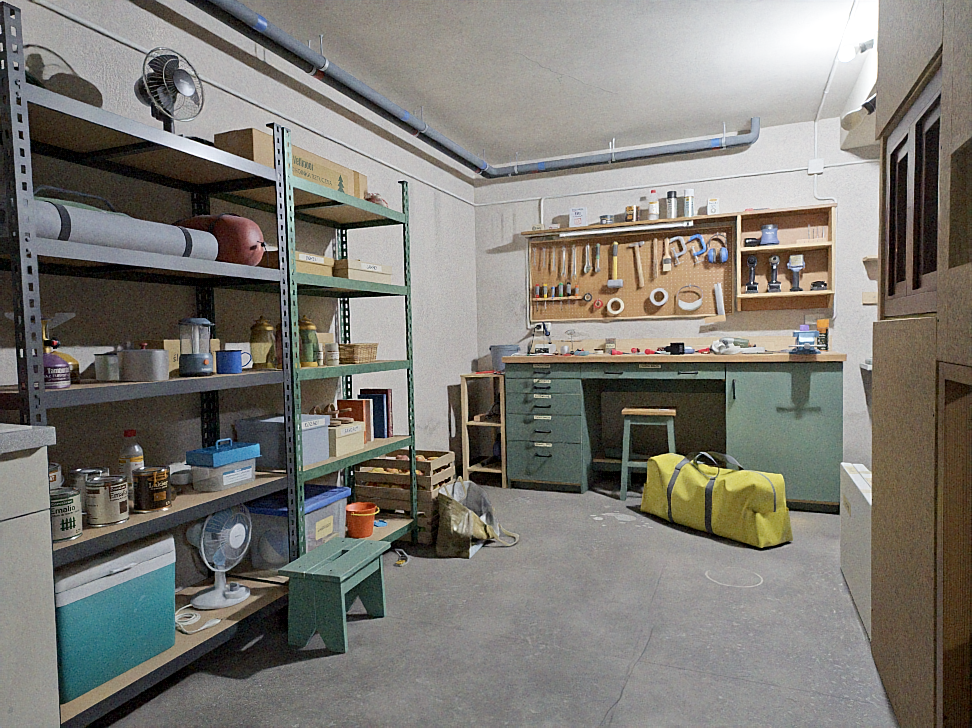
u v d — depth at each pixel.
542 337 4.767
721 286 4.240
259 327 2.494
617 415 4.580
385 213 2.897
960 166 1.277
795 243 4.069
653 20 2.671
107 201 1.957
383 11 2.548
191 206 2.414
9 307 1.824
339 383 3.286
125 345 2.158
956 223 1.239
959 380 1.182
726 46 2.932
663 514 3.460
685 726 1.674
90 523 1.704
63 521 1.579
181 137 1.855
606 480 4.472
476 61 3.023
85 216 1.657
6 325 1.817
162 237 1.864
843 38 2.850
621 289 4.495
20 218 1.446
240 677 1.965
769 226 3.951
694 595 2.496
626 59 3.041
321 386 3.147
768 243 3.962
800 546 3.038
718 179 4.235
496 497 4.065
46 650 1.415
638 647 2.094
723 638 2.145
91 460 2.048
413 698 1.827
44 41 1.920
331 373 2.518
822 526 3.339
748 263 4.056
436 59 2.992
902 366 1.607
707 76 3.268
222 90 2.560
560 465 4.121
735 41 2.885
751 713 1.726
